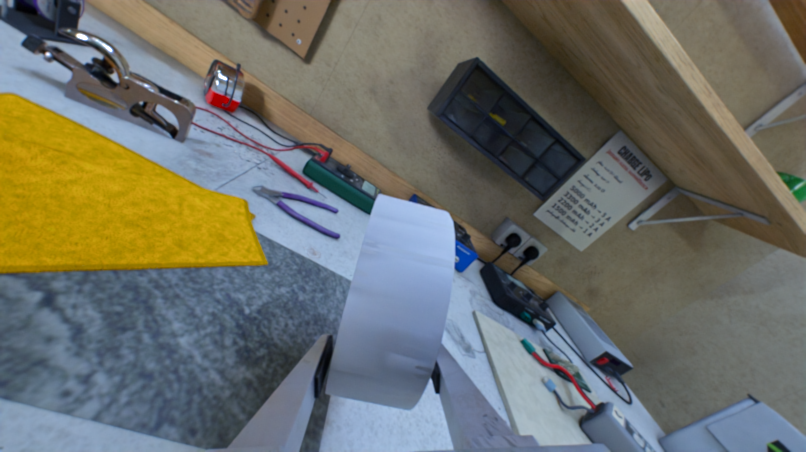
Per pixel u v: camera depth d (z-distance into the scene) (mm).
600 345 643
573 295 884
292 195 401
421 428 248
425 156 661
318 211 428
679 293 891
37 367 141
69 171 221
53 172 214
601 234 765
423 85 589
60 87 298
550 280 830
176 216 252
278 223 346
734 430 478
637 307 916
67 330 158
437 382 114
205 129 406
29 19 349
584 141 655
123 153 278
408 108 610
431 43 554
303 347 237
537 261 817
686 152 528
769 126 616
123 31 492
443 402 108
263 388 195
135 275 200
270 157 446
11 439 122
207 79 486
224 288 234
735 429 478
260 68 567
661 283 869
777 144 671
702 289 885
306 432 190
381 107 608
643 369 928
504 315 565
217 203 288
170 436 150
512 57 570
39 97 271
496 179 693
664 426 822
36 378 138
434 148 653
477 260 740
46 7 340
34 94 270
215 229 266
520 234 722
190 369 178
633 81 450
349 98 597
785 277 780
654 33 348
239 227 289
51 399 136
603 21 381
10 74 272
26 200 193
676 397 832
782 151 680
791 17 526
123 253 205
